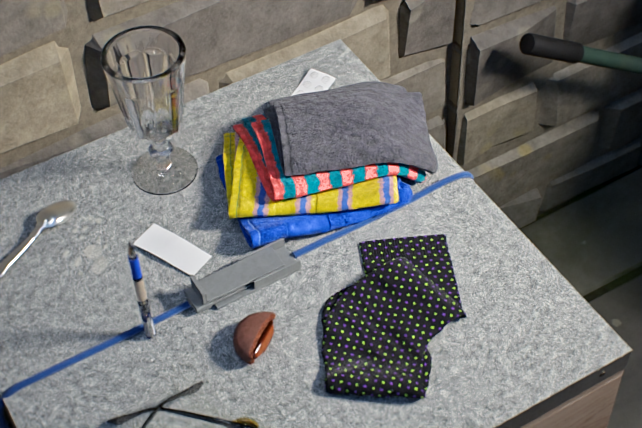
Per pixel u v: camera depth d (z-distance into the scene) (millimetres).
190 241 1147
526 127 2053
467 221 1151
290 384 1034
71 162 1223
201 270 1122
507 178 2115
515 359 1043
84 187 1199
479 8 1778
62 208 1165
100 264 1131
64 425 1014
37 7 1376
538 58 1941
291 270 1110
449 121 1970
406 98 1231
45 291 1112
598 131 2205
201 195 1186
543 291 1092
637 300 2150
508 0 1792
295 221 1129
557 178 2238
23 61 1431
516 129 2044
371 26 1702
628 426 1977
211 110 1268
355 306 1079
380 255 1123
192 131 1248
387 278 1087
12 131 1477
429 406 1014
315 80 1290
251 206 1137
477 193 1175
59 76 1459
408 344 1045
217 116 1262
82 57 1484
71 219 1171
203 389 1033
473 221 1151
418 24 1759
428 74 1862
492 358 1044
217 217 1166
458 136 1979
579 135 2147
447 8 1763
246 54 1630
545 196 2255
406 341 1047
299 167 1140
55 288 1114
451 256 1123
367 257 1122
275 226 1121
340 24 1686
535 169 2149
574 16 1910
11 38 1383
